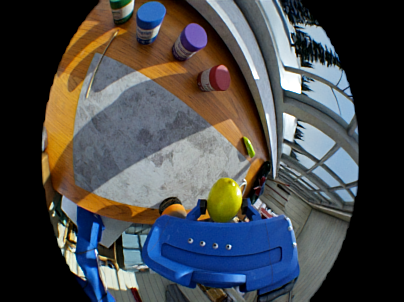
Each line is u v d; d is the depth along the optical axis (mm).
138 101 109
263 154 534
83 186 68
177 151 177
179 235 96
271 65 166
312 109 141
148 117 126
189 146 189
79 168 60
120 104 93
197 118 178
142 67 93
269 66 175
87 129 63
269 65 172
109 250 617
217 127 218
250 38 118
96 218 181
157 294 561
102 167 96
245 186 466
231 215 122
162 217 119
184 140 178
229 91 203
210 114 194
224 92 195
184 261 71
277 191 1774
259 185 535
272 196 1845
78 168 58
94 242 108
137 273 683
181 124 164
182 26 92
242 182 431
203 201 153
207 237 91
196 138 192
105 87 67
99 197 98
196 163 214
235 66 186
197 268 64
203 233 96
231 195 122
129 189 138
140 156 137
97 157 86
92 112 64
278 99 256
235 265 59
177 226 107
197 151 205
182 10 73
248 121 293
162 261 64
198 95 164
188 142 185
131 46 67
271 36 92
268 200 1886
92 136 73
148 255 65
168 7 58
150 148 144
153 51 91
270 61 157
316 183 367
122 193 130
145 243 79
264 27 82
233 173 337
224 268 60
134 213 157
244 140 298
